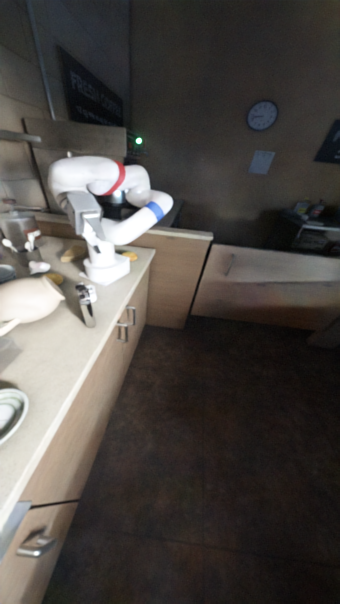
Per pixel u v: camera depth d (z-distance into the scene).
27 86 0.895
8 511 0.242
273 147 2.126
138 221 0.544
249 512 0.713
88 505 0.692
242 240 2.900
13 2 0.768
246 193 2.463
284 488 0.777
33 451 0.281
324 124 1.961
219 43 1.685
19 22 0.804
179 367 1.200
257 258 1.017
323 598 0.580
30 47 0.871
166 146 2.219
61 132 0.858
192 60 1.765
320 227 1.933
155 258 1.062
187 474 0.786
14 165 0.912
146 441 0.867
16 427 0.289
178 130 2.111
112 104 1.623
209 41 1.683
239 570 0.607
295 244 2.222
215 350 1.338
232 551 0.637
